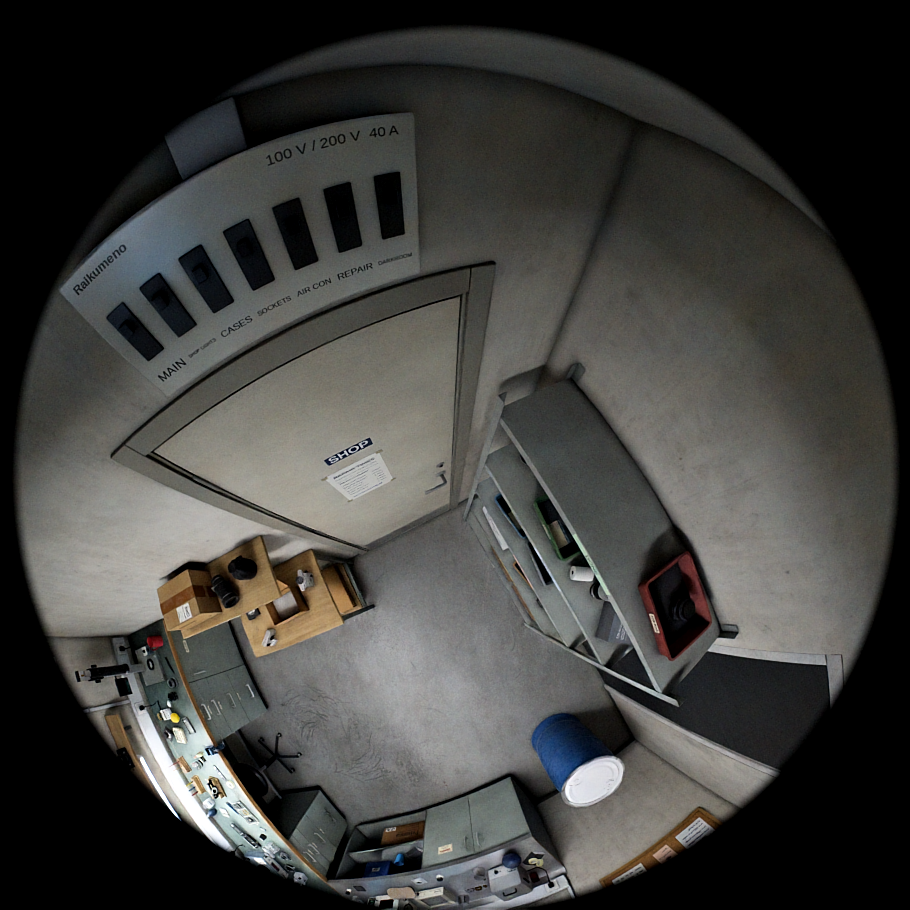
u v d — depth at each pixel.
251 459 0.609
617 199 0.383
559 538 1.035
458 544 2.259
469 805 1.200
